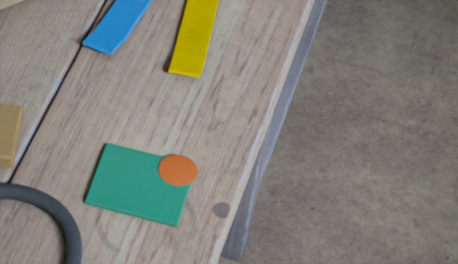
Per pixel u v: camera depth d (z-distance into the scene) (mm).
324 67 1851
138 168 792
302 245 1636
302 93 1812
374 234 1660
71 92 833
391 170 1735
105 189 779
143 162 796
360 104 1810
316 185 1704
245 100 845
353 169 1729
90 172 791
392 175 1730
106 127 817
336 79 1837
